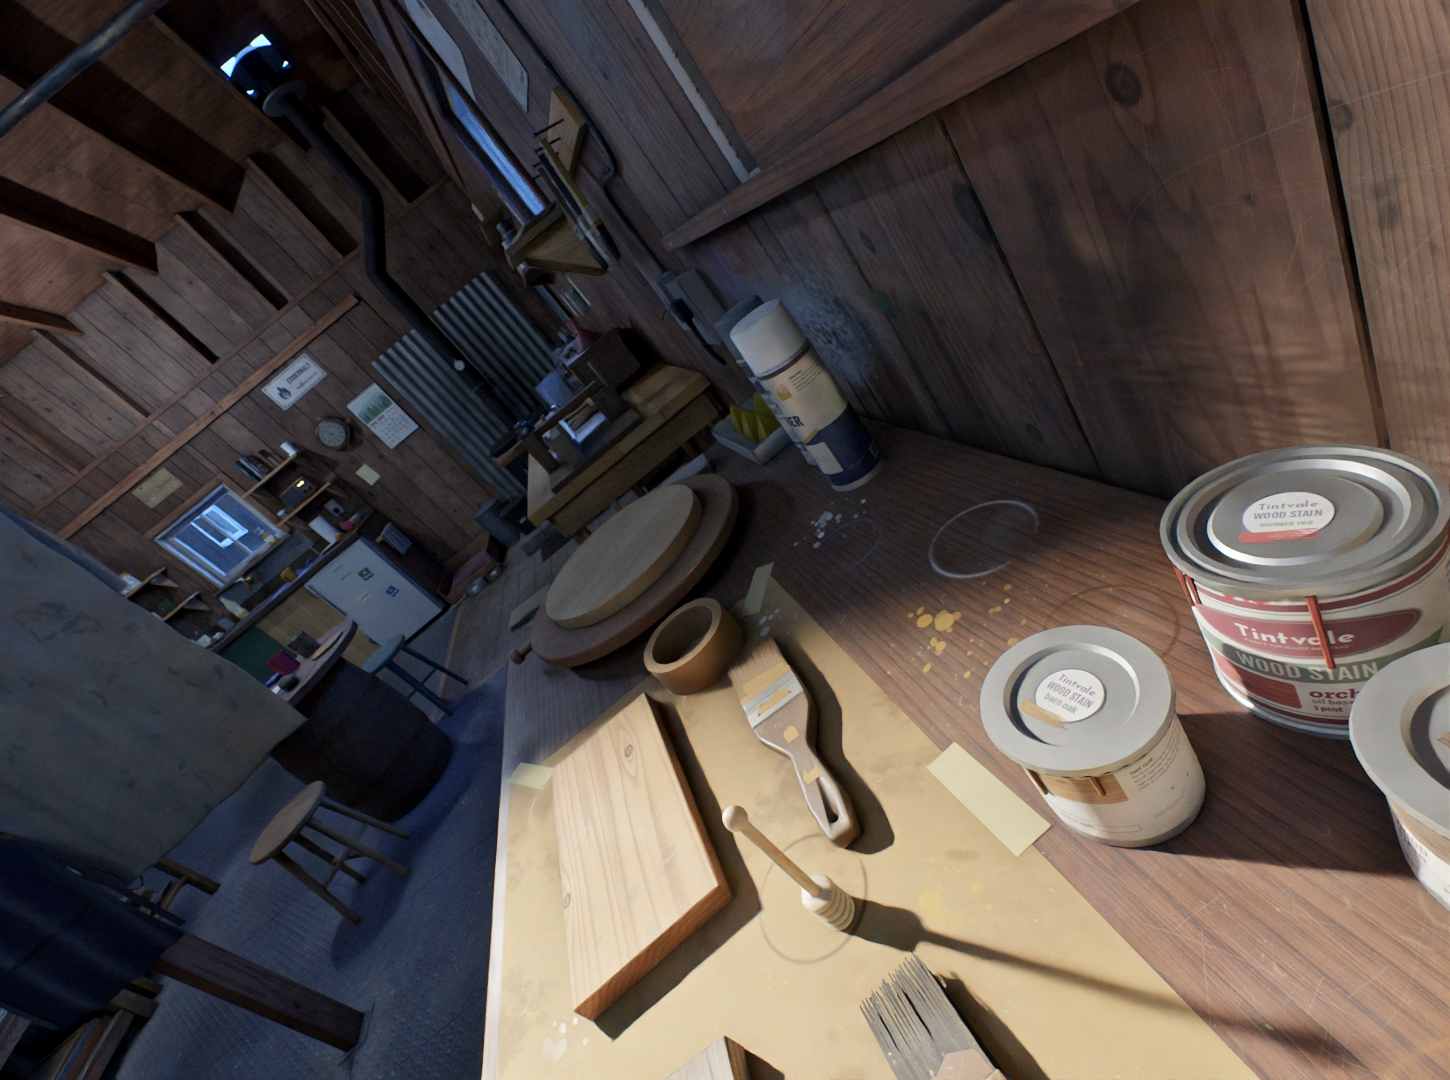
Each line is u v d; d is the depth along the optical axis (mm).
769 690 499
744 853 416
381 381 4727
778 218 637
